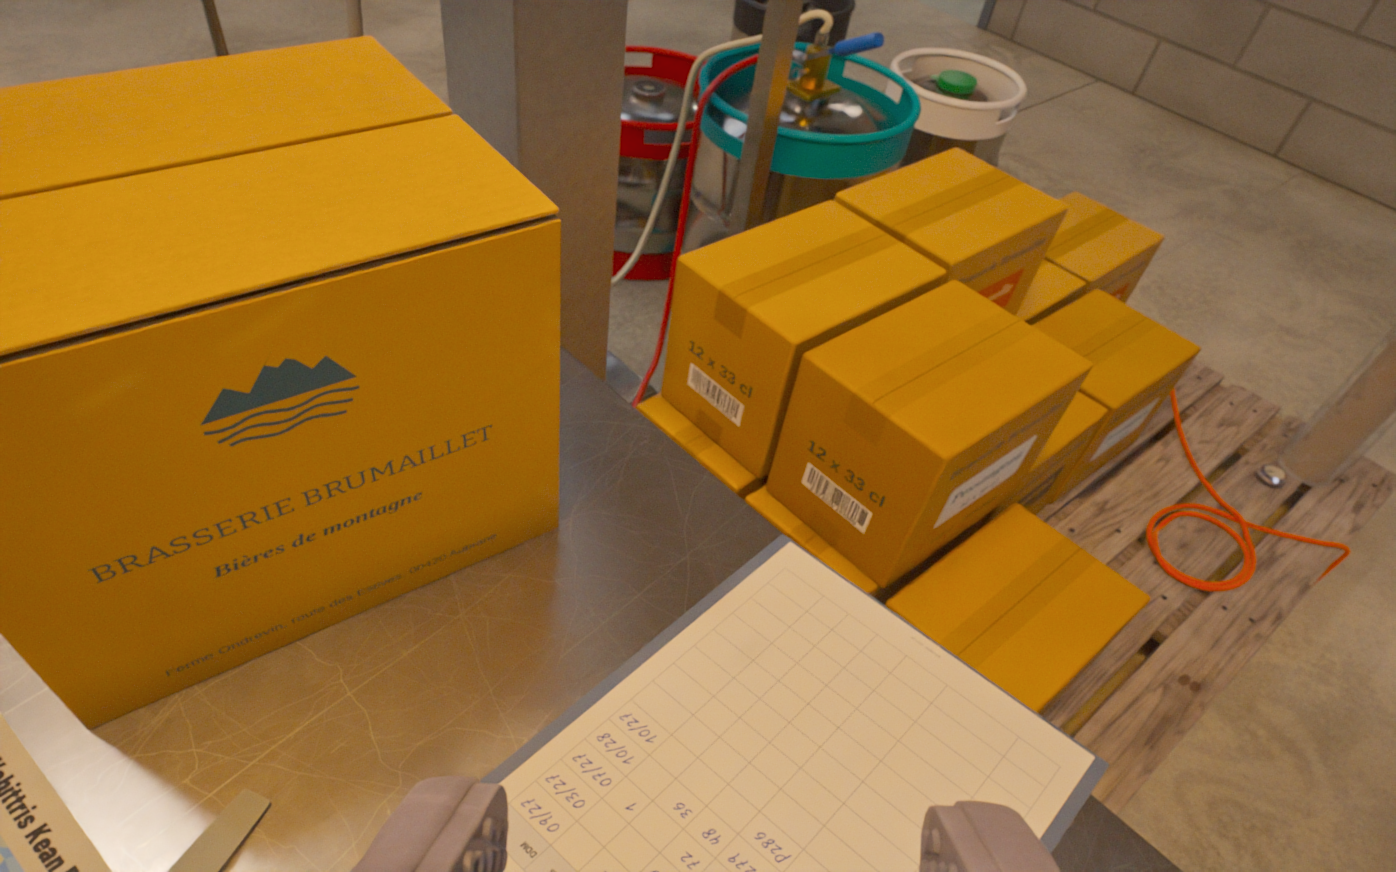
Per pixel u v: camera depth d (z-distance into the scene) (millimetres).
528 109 693
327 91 450
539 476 528
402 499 473
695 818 456
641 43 2992
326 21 2854
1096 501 1551
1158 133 2935
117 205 366
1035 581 1106
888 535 1016
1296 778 1384
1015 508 1187
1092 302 1539
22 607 382
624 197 1925
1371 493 1638
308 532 450
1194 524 1538
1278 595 1448
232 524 417
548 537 572
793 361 1019
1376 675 1534
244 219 369
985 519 1269
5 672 474
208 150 401
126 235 354
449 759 467
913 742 497
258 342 359
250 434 388
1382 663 1552
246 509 416
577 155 756
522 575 550
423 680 495
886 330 1027
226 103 431
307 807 443
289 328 363
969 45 3283
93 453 351
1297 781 1380
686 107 1644
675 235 2017
